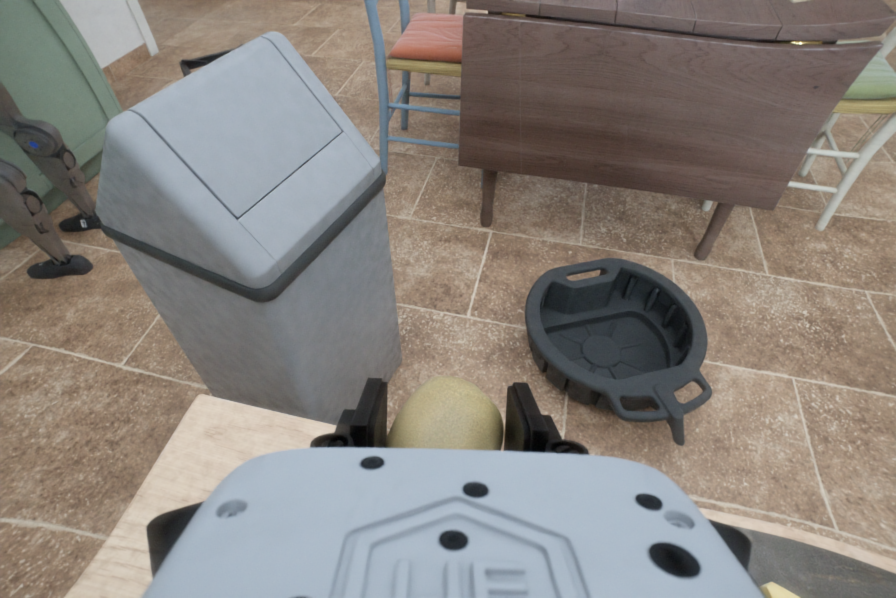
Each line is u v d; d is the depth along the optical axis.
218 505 0.091
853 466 1.189
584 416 1.283
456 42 1.643
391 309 1.180
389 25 3.036
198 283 0.806
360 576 0.074
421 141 1.847
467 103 1.363
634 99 1.250
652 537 0.086
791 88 1.141
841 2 1.146
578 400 1.262
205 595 0.070
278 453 0.108
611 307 1.483
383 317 1.153
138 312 1.515
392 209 1.847
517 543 0.083
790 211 1.841
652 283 1.399
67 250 1.593
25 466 1.191
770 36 1.108
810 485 1.157
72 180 1.620
